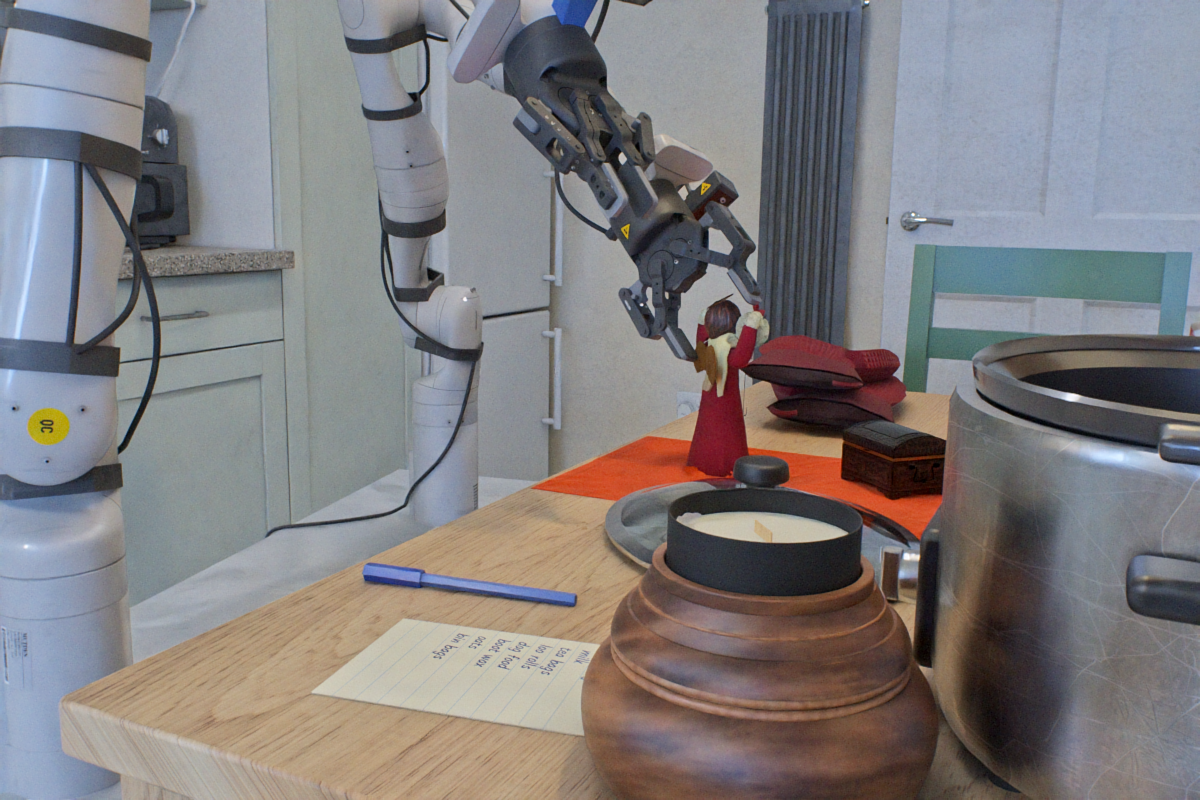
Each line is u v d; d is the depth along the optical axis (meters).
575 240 3.267
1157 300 1.591
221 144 2.265
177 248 2.194
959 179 2.638
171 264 1.931
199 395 2.079
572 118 0.821
